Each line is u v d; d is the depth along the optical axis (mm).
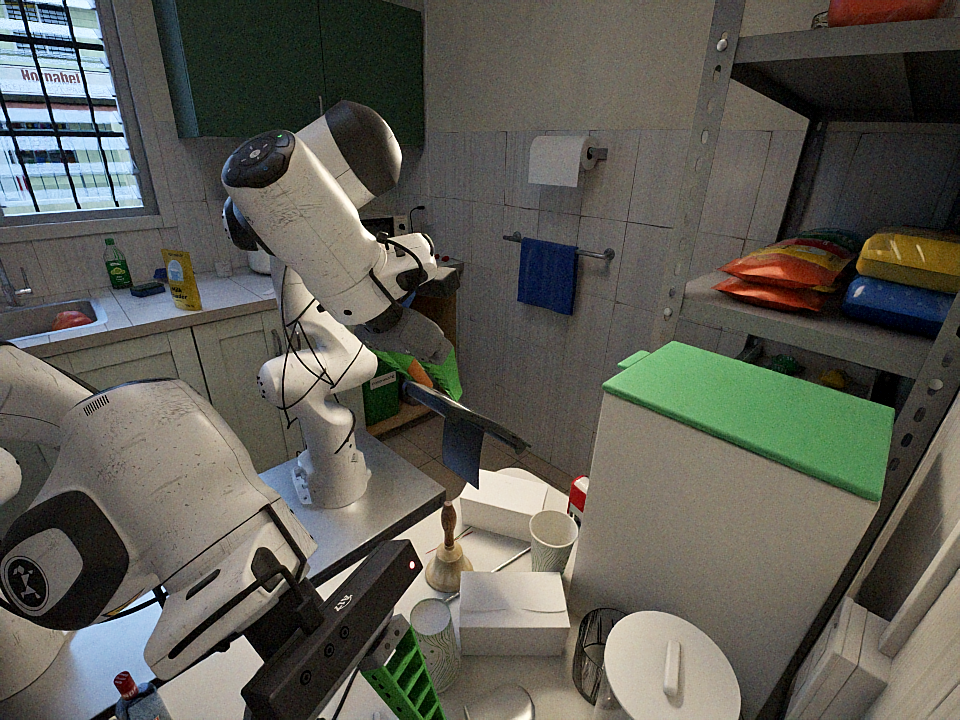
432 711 322
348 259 406
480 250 2106
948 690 229
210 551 261
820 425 444
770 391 510
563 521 733
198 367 1480
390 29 1834
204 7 1374
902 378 1041
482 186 1982
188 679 567
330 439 969
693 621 521
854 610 373
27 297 1499
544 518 738
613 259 1627
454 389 598
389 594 281
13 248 1433
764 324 612
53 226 1484
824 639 383
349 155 430
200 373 1491
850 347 547
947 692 229
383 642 322
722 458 440
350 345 941
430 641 535
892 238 560
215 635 217
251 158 349
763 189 1230
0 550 258
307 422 940
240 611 222
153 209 1724
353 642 250
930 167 975
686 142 1338
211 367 1511
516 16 1621
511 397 2243
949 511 353
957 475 372
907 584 377
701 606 507
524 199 1838
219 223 1872
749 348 1343
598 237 1645
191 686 559
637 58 1368
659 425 481
